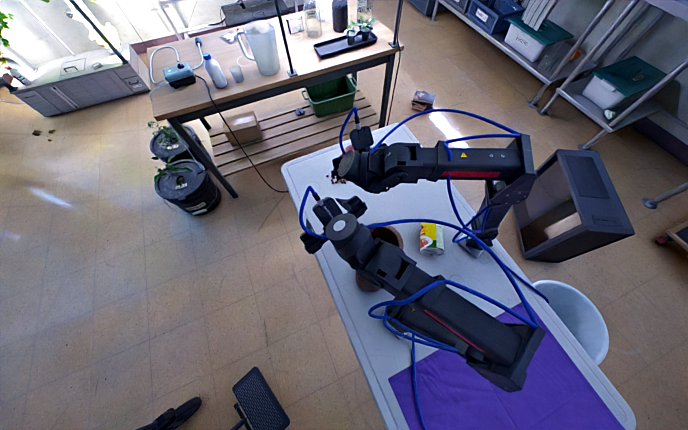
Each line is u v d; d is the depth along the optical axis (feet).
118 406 4.162
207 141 6.938
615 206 3.944
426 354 2.350
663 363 4.307
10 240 5.626
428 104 7.045
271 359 4.441
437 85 7.887
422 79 8.040
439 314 1.279
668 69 5.977
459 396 2.192
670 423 3.932
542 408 2.143
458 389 2.216
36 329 4.743
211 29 9.290
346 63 4.233
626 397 4.096
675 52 5.788
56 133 7.191
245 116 5.644
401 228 2.963
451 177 1.646
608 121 5.950
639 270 5.059
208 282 5.103
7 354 4.553
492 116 7.196
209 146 6.849
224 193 6.117
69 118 7.477
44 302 4.975
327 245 2.879
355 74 6.521
